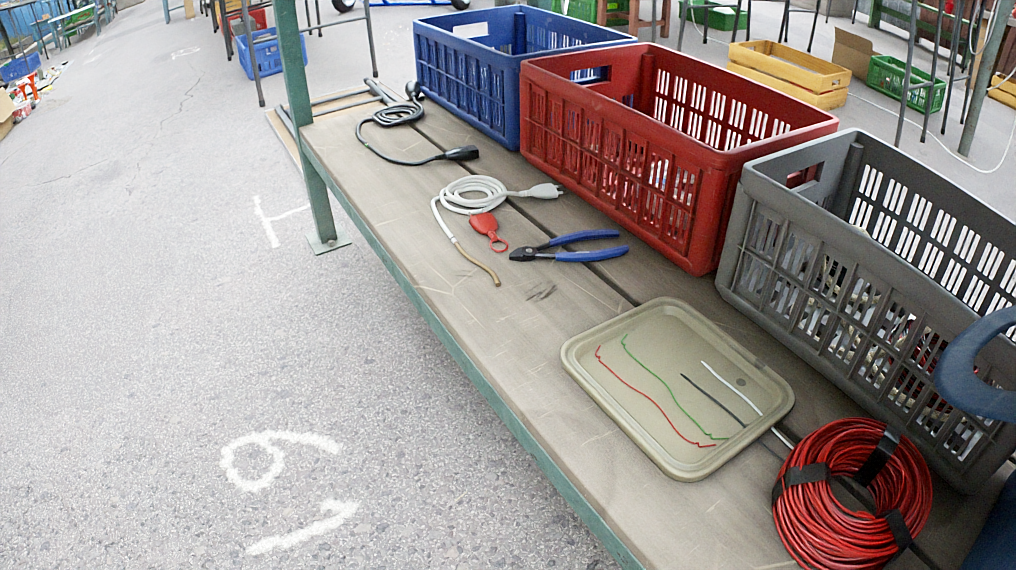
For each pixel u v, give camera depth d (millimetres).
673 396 520
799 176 687
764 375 528
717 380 538
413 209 810
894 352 444
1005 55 3180
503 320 619
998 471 400
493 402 579
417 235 755
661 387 534
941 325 389
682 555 395
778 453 466
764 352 569
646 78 954
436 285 669
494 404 579
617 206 751
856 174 671
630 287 661
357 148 987
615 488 449
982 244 520
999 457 340
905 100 1575
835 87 1972
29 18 6935
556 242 723
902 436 405
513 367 563
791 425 489
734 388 526
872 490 413
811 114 706
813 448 415
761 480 445
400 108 1125
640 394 528
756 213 551
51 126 2349
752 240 570
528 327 609
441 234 756
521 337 597
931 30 3563
